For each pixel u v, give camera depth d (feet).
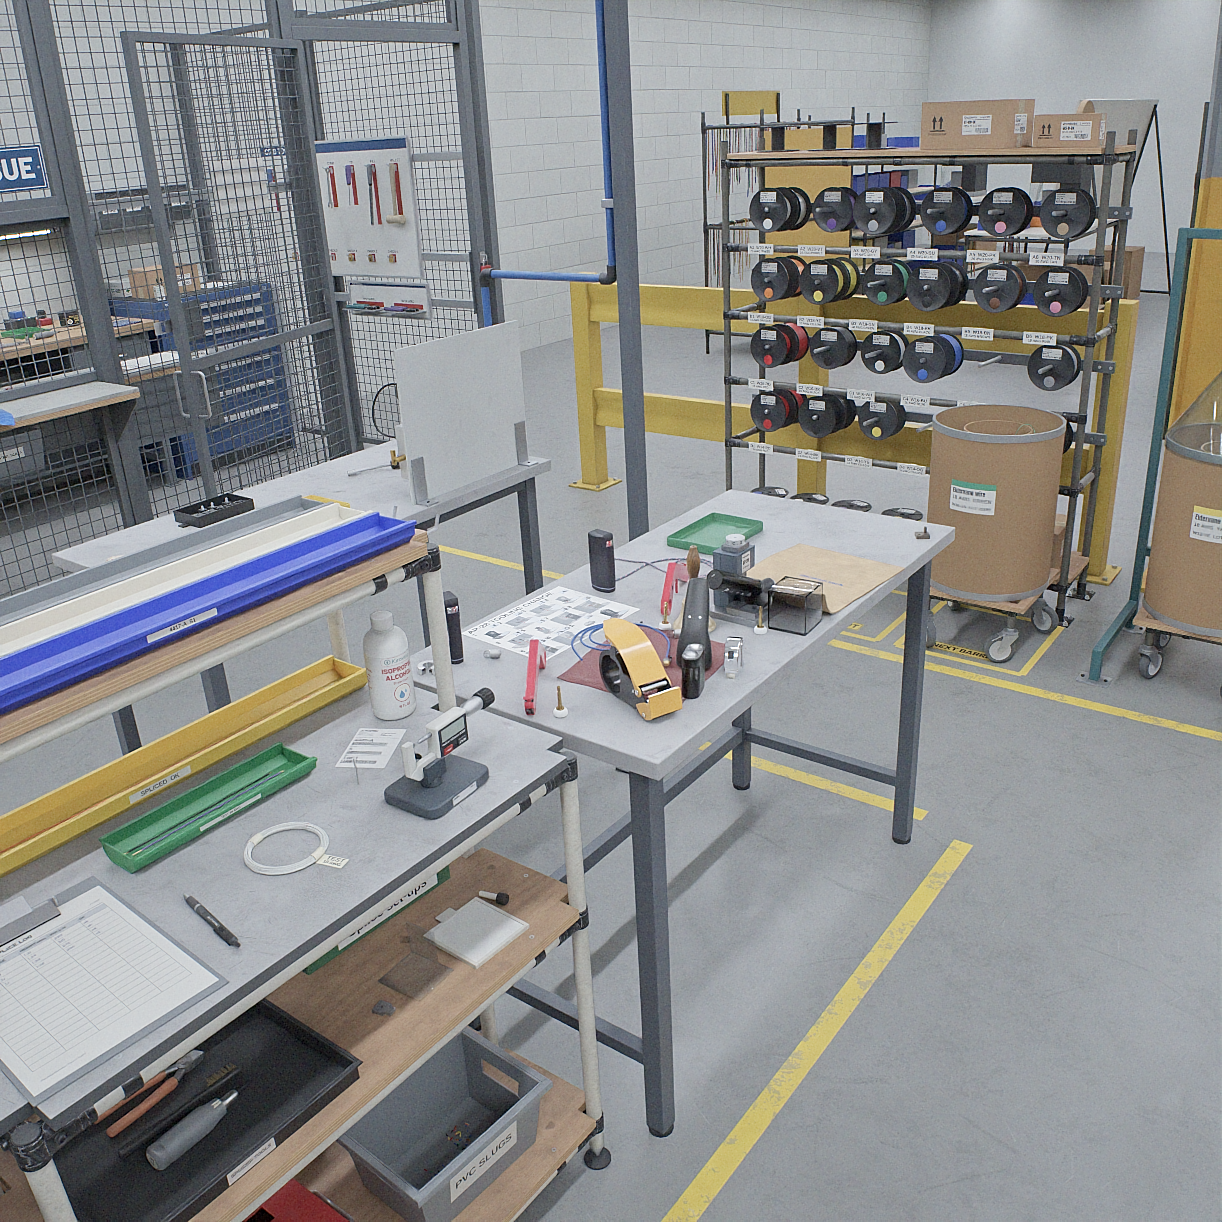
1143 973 7.787
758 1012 7.677
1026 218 12.544
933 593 12.405
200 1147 4.438
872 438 14.347
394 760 5.433
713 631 6.845
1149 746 10.548
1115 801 9.750
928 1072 7.098
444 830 4.867
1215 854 8.972
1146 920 8.297
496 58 27.740
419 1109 6.244
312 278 14.914
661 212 34.626
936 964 8.011
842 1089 7.015
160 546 5.295
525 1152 6.174
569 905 5.789
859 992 7.796
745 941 8.357
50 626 4.610
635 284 8.901
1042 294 12.448
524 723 5.979
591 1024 6.143
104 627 4.485
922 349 13.214
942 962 8.026
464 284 28.512
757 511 8.865
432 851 4.730
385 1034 5.002
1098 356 13.400
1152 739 10.660
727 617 6.954
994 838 9.361
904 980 7.882
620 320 9.020
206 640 4.546
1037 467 11.473
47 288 20.041
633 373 9.130
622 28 8.131
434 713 5.853
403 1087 6.130
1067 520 12.693
